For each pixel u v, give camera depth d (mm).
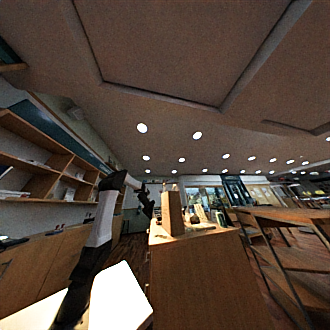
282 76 758
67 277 857
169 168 3858
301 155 3491
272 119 1371
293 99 1097
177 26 588
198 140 2226
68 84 715
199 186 4404
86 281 203
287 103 1142
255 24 597
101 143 1939
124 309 201
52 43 529
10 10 429
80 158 1137
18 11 433
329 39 581
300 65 697
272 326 370
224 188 4687
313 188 6930
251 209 1010
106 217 295
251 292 415
